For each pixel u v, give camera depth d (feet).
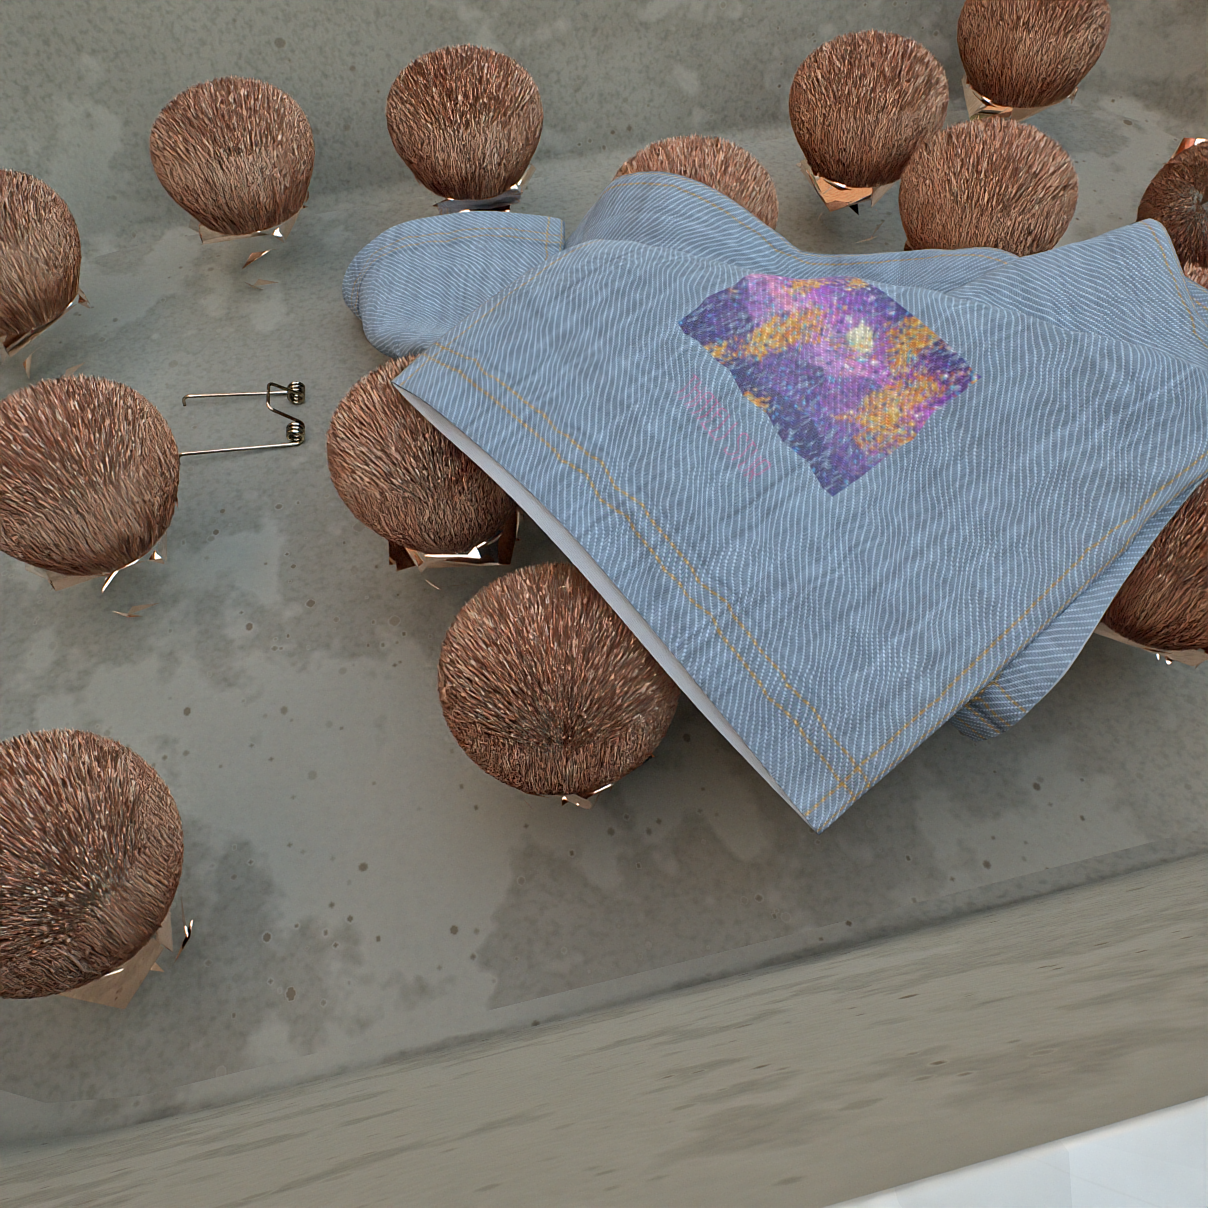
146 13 1.629
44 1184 0.649
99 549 1.157
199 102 1.477
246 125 1.480
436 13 1.713
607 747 0.947
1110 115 1.939
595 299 1.084
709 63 1.844
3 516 1.116
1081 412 0.970
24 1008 1.073
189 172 1.486
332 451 1.151
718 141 1.429
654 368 1.022
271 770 1.220
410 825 1.178
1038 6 1.610
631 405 1.005
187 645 1.322
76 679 1.298
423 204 1.833
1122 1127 0.230
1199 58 1.862
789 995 0.709
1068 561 0.968
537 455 1.008
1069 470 0.970
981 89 1.742
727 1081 0.420
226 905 1.130
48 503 1.109
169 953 1.102
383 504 1.123
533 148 1.589
